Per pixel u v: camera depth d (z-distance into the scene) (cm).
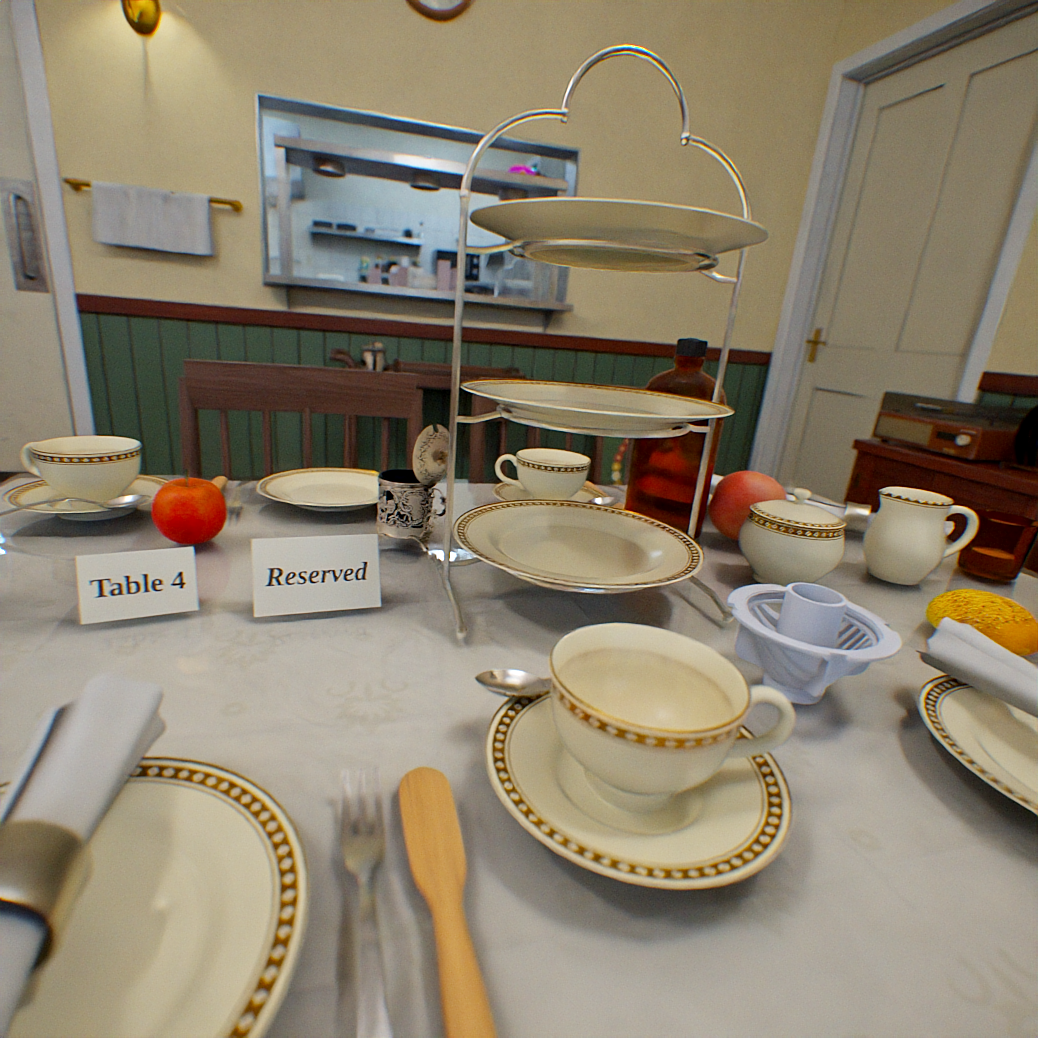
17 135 197.7
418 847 24.7
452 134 231.2
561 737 26.6
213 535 54.4
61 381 223.1
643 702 31.4
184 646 39.6
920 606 56.4
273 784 28.7
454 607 43.9
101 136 199.2
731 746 25.2
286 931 19.7
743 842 24.6
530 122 231.5
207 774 25.9
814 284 274.3
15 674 35.2
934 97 223.1
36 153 195.2
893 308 238.8
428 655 41.0
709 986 21.4
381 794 28.7
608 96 235.7
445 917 21.6
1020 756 33.4
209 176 210.3
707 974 21.8
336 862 24.9
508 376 218.9
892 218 240.4
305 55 206.5
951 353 217.8
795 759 33.7
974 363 196.8
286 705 34.6
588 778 28.4
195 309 220.7
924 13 213.8
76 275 209.5
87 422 223.6
